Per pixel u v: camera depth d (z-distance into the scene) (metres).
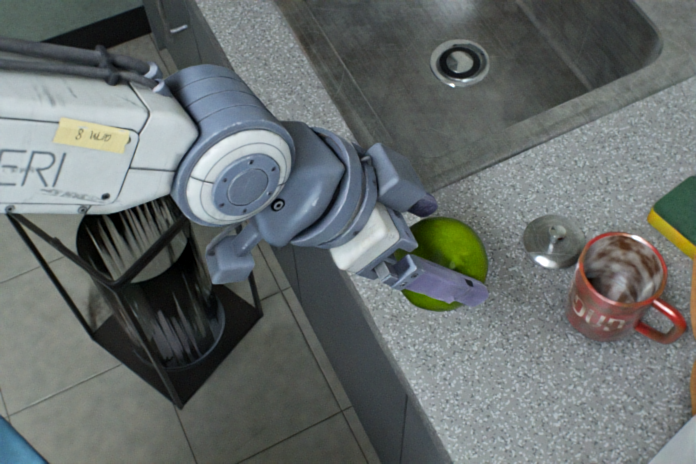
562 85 1.329
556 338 0.948
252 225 0.545
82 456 1.826
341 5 1.424
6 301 2.005
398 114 1.313
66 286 2.019
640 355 0.937
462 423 0.906
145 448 1.829
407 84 1.341
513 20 1.396
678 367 0.929
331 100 1.117
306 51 1.153
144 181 0.421
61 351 1.941
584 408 0.910
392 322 0.963
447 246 0.638
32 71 0.386
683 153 1.060
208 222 0.459
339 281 1.292
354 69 1.358
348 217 0.507
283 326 1.951
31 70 0.381
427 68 1.354
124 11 2.293
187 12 1.600
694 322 0.946
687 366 0.930
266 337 1.940
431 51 1.371
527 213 1.026
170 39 1.679
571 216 1.022
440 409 0.914
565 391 0.919
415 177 0.554
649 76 1.115
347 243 0.532
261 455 1.812
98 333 1.942
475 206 1.033
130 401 1.879
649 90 1.102
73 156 0.390
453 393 0.922
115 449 1.830
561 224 1.008
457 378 0.929
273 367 1.905
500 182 1.048
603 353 0.939
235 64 1.151
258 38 1.171
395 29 1.395
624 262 0.939
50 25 2.226
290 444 1.821
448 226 0.649
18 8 2.147
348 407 1.856
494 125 1.297
